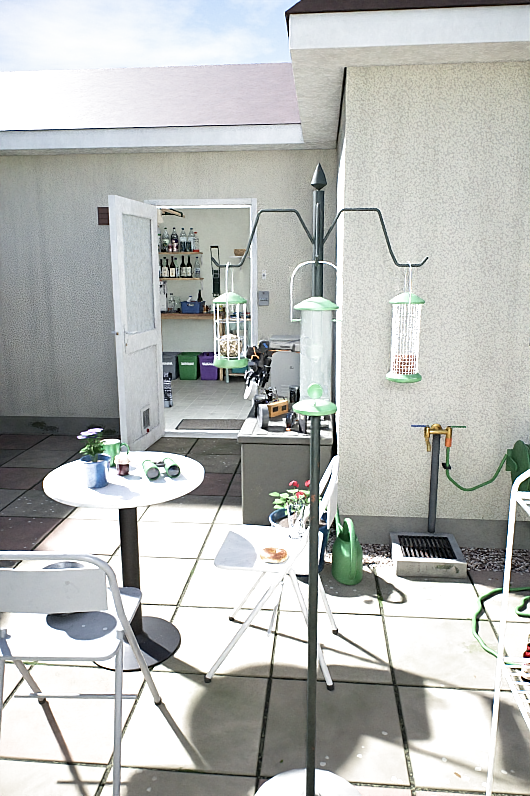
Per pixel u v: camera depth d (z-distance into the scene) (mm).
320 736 2005
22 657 1686
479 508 3312
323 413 1197
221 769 1873
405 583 2972
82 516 3788
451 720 2073
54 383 5586
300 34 2667
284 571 2136
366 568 3119
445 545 3184
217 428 5821
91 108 5273
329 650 2454
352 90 2950
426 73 2905
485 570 3107
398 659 2397
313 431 1443
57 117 5100
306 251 5144
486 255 3046
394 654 2428
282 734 2014
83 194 5218
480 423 3218
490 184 2978
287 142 4720
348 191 3045
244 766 1884
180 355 8287
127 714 2105
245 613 2717
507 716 2090
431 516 3302
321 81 3150
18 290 5440
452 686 2243
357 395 3248
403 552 3107
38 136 4882
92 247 5303
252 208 5102
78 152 5063
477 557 3234
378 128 2974
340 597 2845
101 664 2356
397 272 3102
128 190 5177
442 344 3154
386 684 2259
